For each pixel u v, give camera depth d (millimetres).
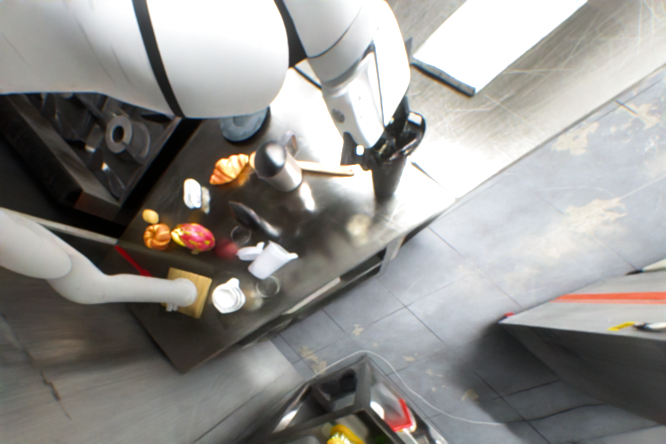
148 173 689
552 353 824
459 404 1188
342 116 272
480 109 393
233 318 667
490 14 361
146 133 711
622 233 880
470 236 1060
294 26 188
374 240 490
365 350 1330
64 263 375
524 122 376
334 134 487
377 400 1182
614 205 876
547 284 985
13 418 443
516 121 379
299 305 881
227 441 749
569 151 899
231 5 141
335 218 513
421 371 1233
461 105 402
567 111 356
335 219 514
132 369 694
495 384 1114
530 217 972
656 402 591
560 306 810
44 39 151
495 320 1074
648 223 851
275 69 175
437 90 411
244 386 1015
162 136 636
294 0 169
